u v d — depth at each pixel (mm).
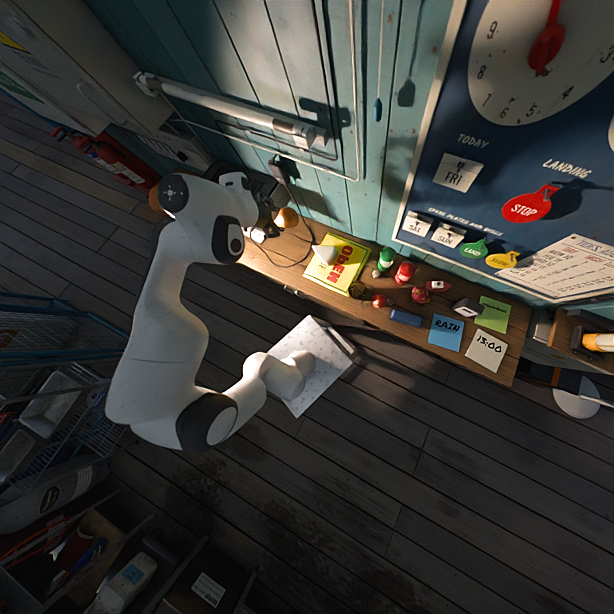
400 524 1391
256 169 849
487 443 1491
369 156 541
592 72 255
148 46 527
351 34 323
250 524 1428
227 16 387
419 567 1330
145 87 566
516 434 1497
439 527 1378
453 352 855
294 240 1027
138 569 1262
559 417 1513
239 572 1311
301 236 1031
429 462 1476
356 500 1437
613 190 360
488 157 400
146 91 581
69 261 2052
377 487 1451
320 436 1550
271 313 1818
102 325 1752
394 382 1631
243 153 783
